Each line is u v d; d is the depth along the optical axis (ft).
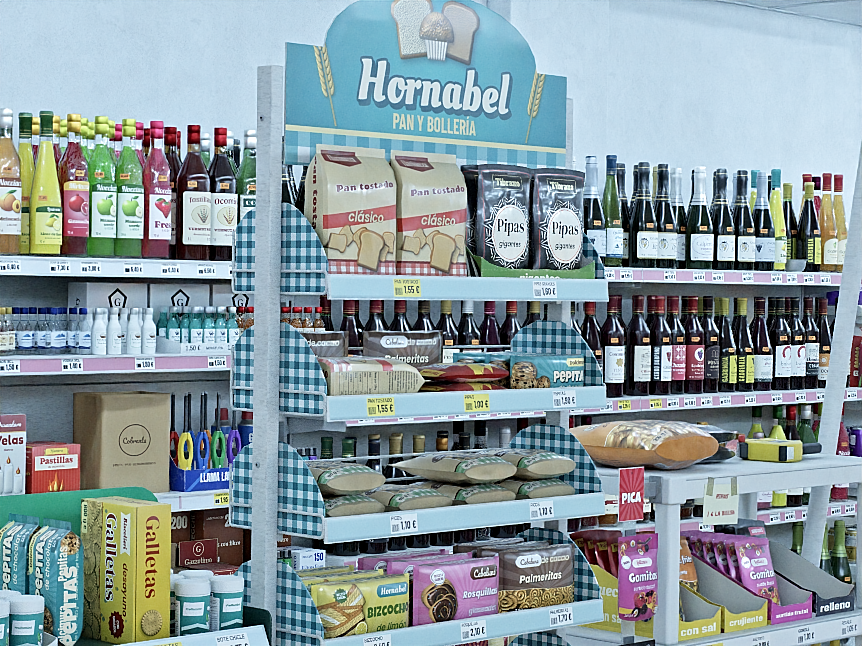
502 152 11.502
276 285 10.372
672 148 22.366
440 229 10.763
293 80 10.403
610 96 21.615
